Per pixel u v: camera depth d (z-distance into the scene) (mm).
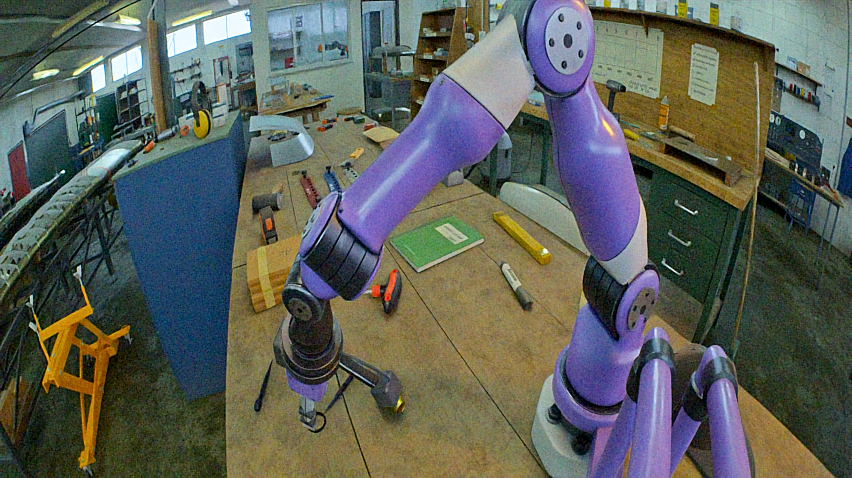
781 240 2558
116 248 2620
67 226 1665
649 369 137
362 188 220
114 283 2096
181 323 1234
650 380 129
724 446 90
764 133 1225
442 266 787
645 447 97
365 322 636
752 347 1471
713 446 99
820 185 1712
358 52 6775
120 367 1398
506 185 2750
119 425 1094
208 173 1143
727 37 1311
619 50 2102
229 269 1307
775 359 1332
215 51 10054
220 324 1348
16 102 2932
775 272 2073
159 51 1466
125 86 6589
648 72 1926
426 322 637
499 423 459
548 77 203
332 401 482
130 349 1537
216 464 1120
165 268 1131
